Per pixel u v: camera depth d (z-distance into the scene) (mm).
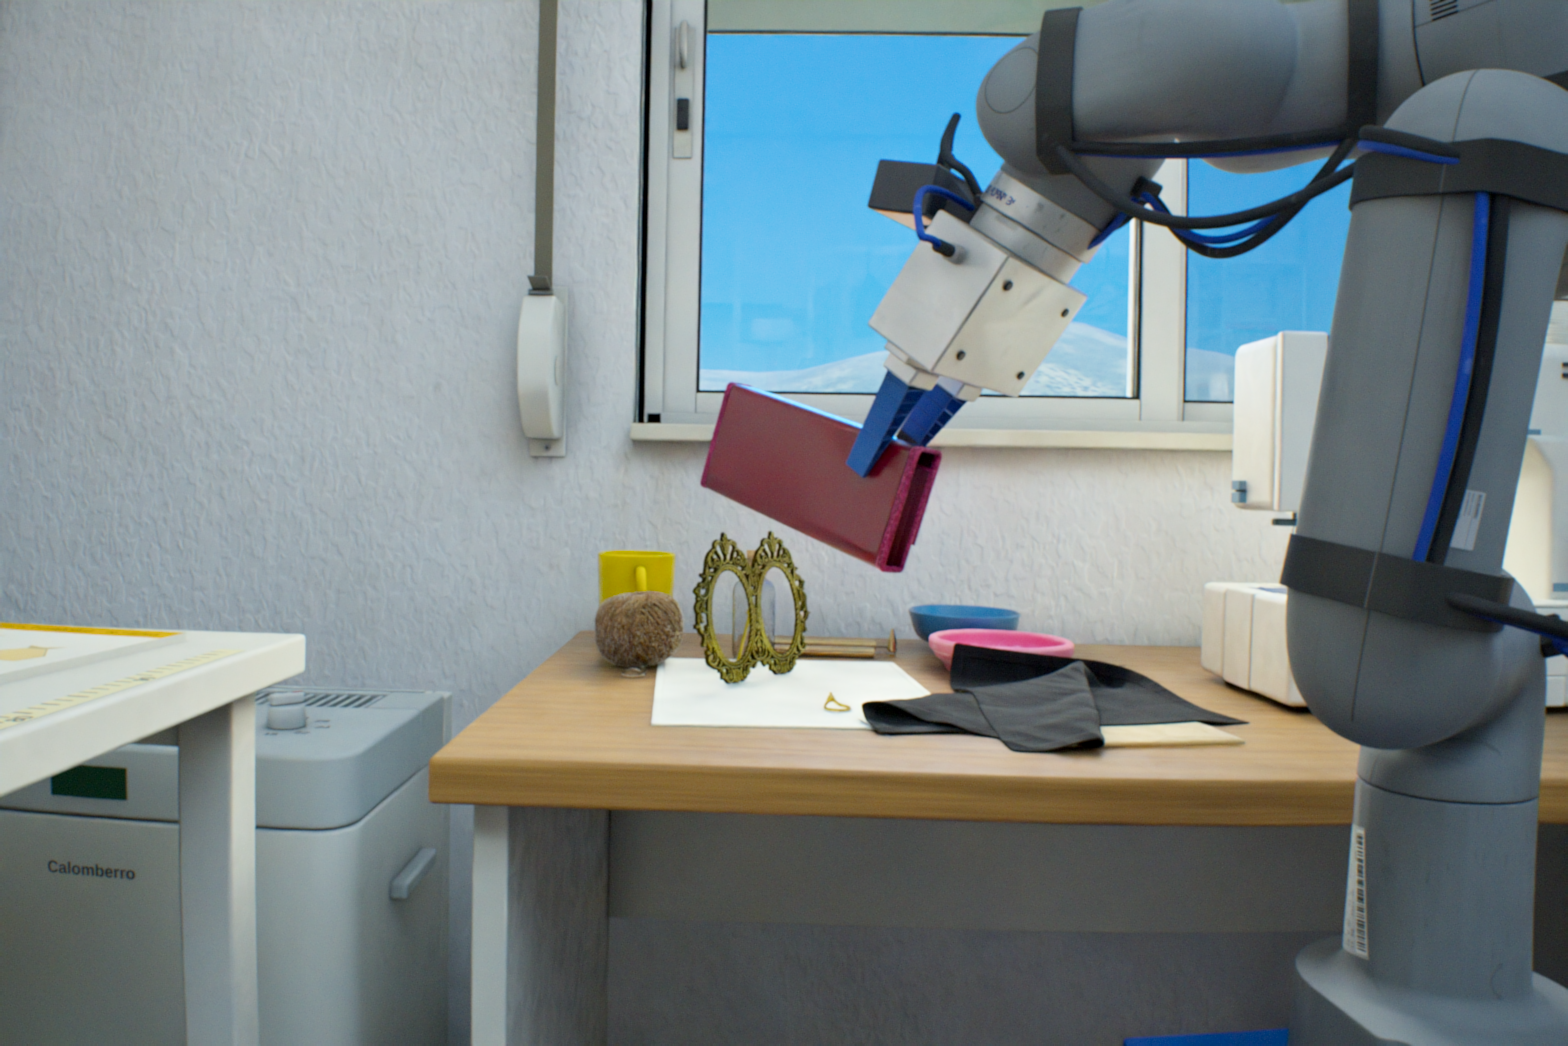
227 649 643
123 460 1265
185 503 1262
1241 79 524
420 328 1248
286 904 802
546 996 816
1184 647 1174
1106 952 1222
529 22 1239
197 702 574
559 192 1240
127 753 806
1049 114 581
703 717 761
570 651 1056
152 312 1261
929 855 1162
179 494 1262
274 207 1254
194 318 1259
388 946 894
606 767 640
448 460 1248
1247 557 1211
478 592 1248
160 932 807
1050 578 1221
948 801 632
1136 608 1217
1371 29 497
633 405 1250
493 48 1241
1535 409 842
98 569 1267
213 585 1261
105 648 603
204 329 1259
